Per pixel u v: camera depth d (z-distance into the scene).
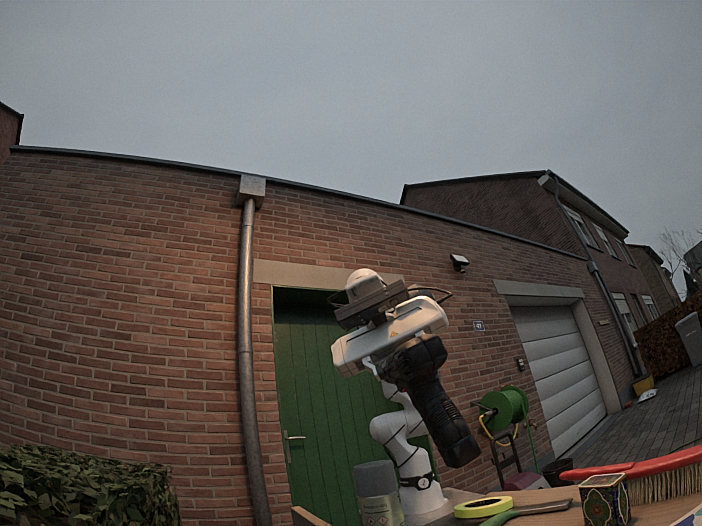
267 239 2.177
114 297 1.399
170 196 1.960
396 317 0.521
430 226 3.218
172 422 1.221
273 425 1.476
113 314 1.347
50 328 1.076
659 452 1.266
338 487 1.601
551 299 3.880
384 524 0.322
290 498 1.256
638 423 2.229
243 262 1.861
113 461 0.673
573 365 3.653
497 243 3.740
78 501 0.330
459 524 0.425
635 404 3.100
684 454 0.182
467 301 2.811
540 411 2.424
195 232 1.916
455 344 2.427
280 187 2.531
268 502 1.140
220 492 1.120
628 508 0.193
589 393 3.492
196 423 1.285
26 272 1.103
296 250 2.244
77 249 1.388
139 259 1.607
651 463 0.223
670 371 3.385
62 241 1.347
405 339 0.483
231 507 1.095
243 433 1.375
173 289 1.633
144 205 1.813
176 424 1.224
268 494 1.225
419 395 0.359
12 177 1.241
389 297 0.482
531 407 2.402
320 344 2.176
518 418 1.960
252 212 2.114
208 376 1.462
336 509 1.496
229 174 2.324
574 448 2.668
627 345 4.258
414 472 0.827
